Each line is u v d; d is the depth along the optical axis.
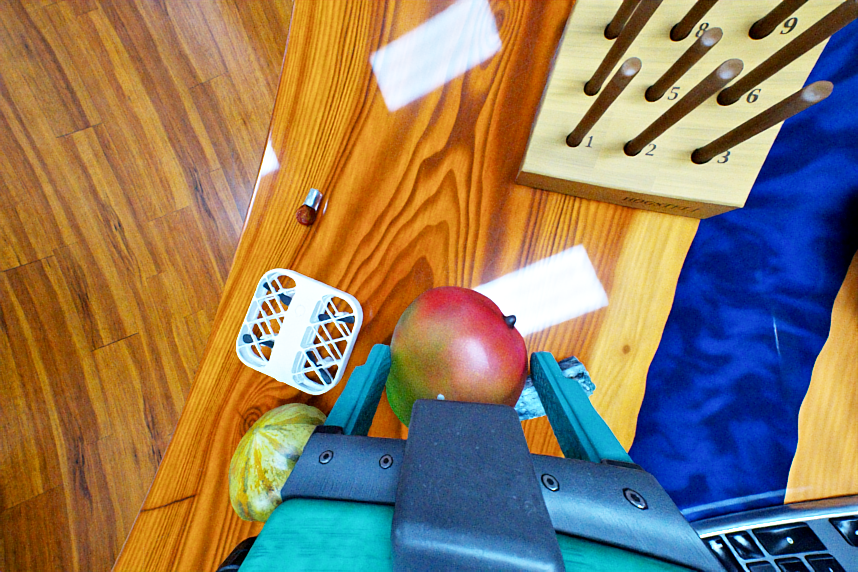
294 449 0.258
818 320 0.283
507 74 0.325
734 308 0.289
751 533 0.274
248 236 0.360
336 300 0.342
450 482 0.060
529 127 0.319
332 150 0.350
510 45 0.326
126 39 1.289
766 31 0.263
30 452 1.267
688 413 0.290
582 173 0.278
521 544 0.051
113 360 1.250
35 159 1.319
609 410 0.298
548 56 0.320
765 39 0.266
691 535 0.074
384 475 0.085
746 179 0.262
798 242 0.286
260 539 0.073
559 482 0.083
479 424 0.074
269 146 0.361
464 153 0.328
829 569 0.268
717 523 0.280
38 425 1.270
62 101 1.313
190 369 1.208
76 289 1.281
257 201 0.360
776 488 0.282
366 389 0.140
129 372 1.239
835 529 0.269
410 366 0.167
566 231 0.310
